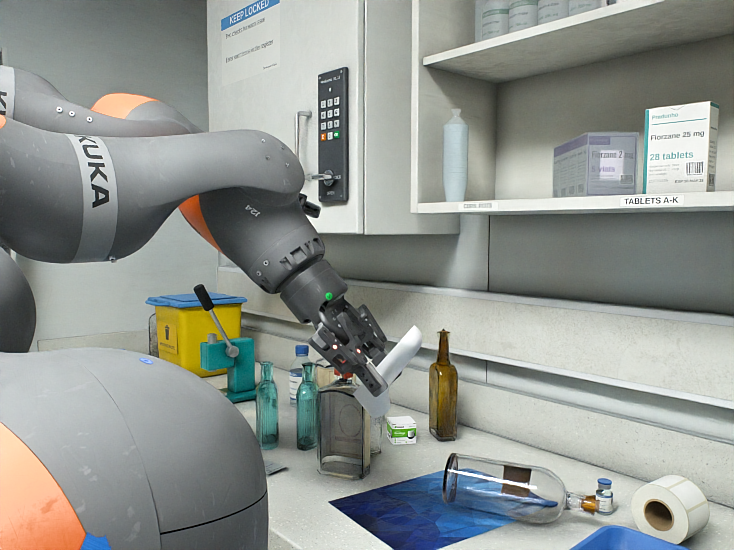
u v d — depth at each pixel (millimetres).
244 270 782
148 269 2081
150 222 668
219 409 337
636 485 1069
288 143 1356
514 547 860
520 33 985
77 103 1905
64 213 608
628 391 1115
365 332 795
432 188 1182
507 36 1003
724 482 992
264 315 1961
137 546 267
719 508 982
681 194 803
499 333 1277
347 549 854
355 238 1662
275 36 1372
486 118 1271
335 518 945
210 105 1612
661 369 1032
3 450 253
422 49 1142
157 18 2047
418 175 1156
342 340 761
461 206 1077
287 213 764
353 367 737
